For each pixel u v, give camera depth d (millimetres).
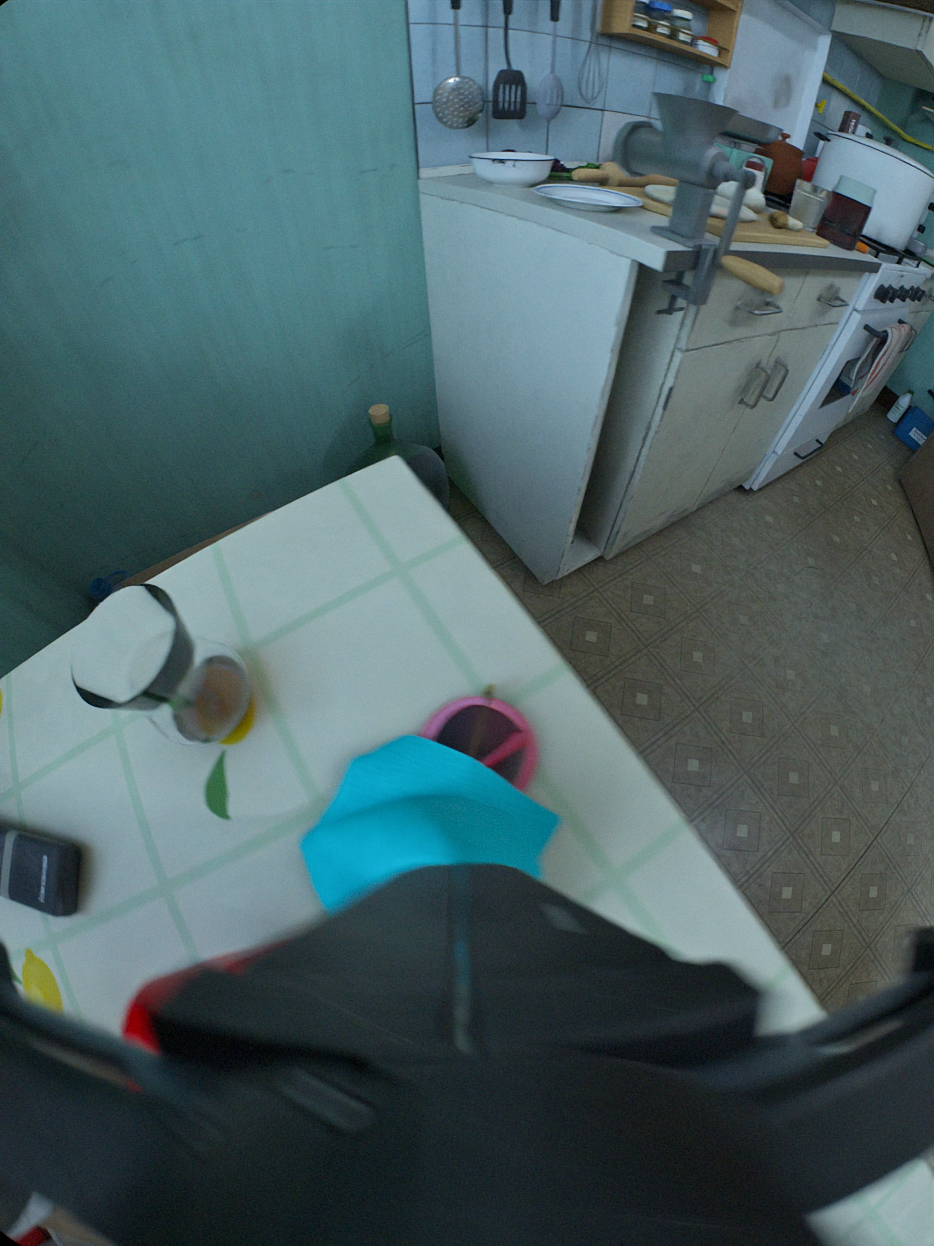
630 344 652
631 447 799
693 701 1000
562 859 201
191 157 392
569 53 445
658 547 1216
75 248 397
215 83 311
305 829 208
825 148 498
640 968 53
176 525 950
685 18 376
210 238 521
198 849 199
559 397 688
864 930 696
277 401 867
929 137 682
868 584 1160
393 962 57
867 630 1081
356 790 208
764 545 1226
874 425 1609
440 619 265
